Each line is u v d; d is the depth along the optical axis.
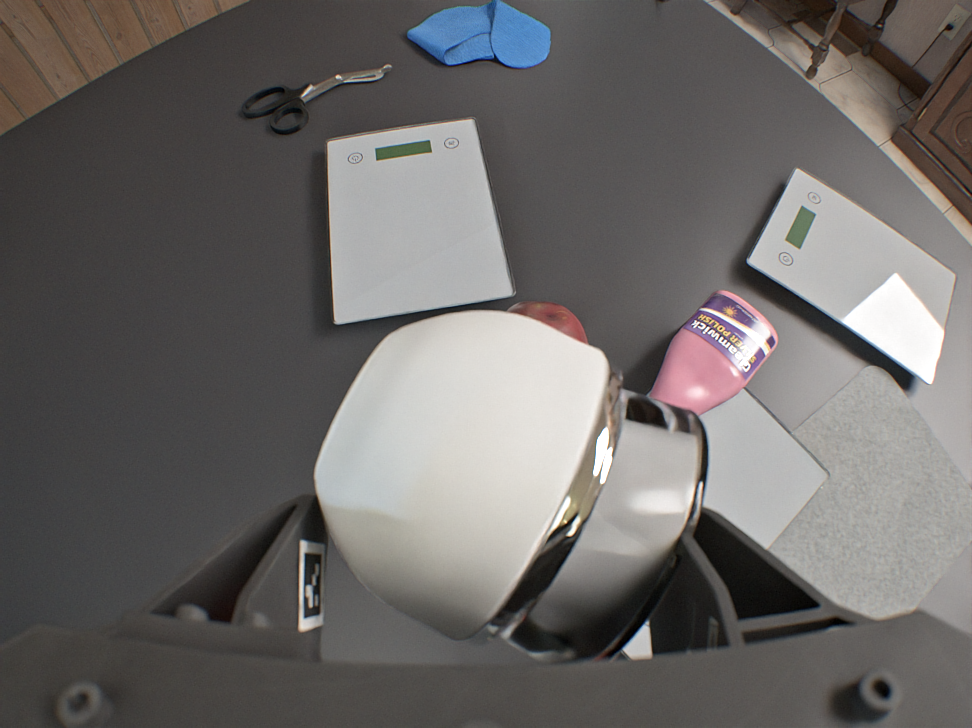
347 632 0.437
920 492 0.468
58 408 0.512
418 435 0.098
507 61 0.688
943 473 0.474
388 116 0.655
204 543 0.463
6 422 0.506
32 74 0.653
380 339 0.539
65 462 0.490
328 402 0.515
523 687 0.050
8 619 0.426
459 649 0.432
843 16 2.074
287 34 0.732
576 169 0.619
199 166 0.633
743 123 0.654
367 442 0.102
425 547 0.096
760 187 0.612
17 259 0.590
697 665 0.051
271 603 0.090
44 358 0.535
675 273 0.565
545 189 0.607
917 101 1.970
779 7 2.188
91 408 0.512
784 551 0.454
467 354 0.105
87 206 0.617
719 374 0.456
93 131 0.673
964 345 0.533
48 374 0.527
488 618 0.100
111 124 0.675
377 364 0.110
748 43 0.724
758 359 0.465
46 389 0.521
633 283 0.561
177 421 0.508
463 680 0.051
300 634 0.058
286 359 0.532
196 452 0.496
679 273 0.565
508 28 0.710
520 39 0.707
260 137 0.648
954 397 0.508
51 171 0.647
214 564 0.100
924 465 0.479
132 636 0.056
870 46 2.016
